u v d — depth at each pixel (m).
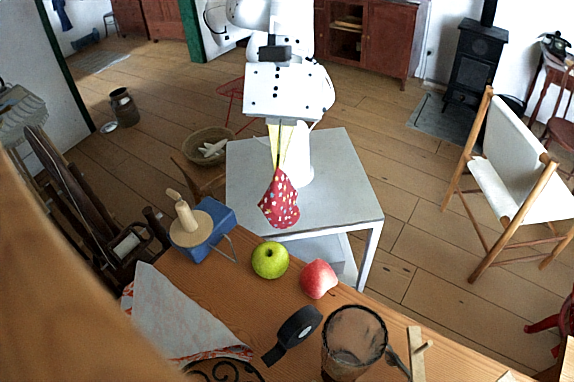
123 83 3.293
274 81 0.505
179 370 0.078
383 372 0.478
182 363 0.499
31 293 0.090
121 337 0.081
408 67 2.455
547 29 1.785
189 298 0.585
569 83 1.488
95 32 4.729
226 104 2.675
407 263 1.501
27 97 1.352
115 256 0.825
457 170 1.468
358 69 3.014
